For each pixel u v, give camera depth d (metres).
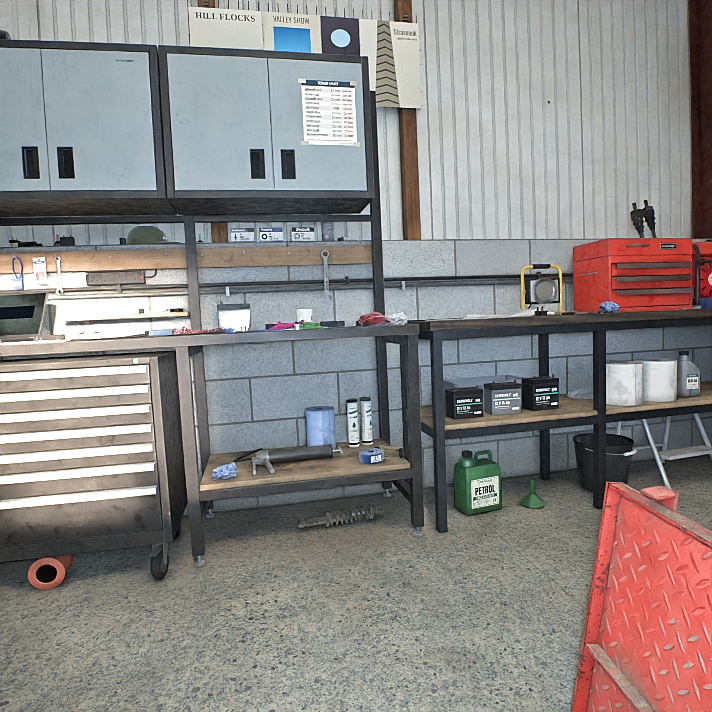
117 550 2.048
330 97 2.043
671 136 3.047
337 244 2.468
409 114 2.622
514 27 2.785
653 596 0.767
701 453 2.413
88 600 1.665
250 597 1.651
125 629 1.493
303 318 2.300
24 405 1.643
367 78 2.068
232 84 1.961
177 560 1.940
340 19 2.501
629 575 0.831
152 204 2.030
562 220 2.930
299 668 1.293
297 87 2.014
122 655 1.370
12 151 1.817
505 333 2.088
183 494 2.086
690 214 3.121
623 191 3.002
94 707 1.175
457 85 2.740
